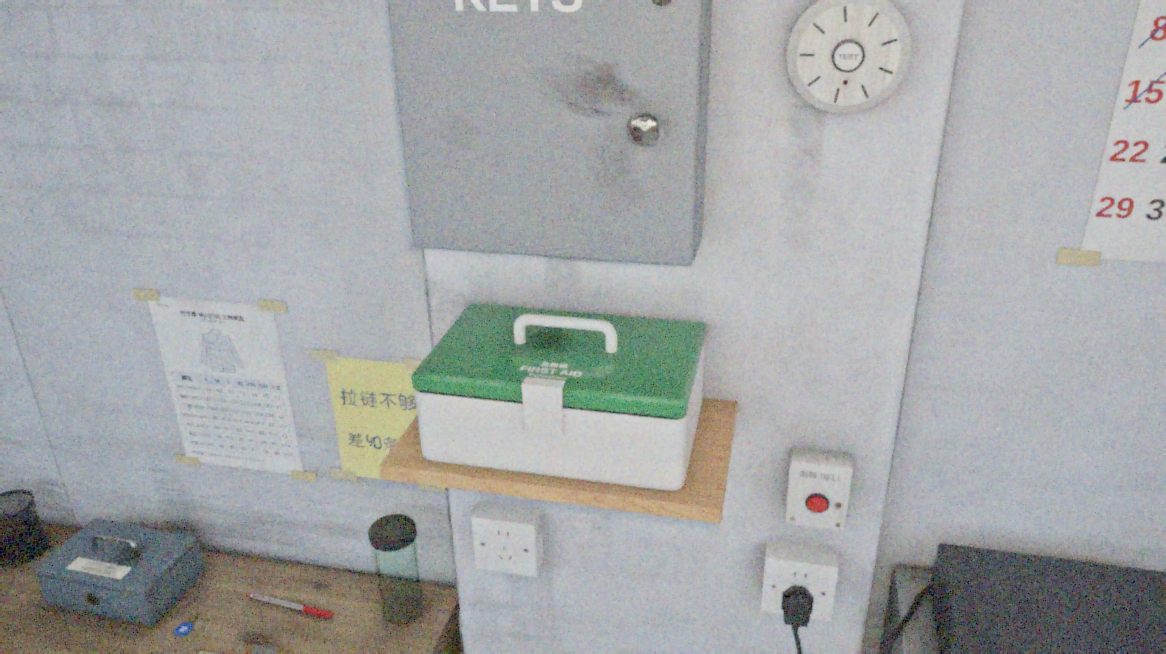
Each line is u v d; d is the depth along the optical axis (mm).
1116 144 952
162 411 1444
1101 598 1052
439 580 1462
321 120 1158
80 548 1435
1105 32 912
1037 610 1037
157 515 1552
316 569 1486
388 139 1147
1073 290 1029
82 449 1525
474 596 1291
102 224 1311
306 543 1497
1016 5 920
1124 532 1143
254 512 1494
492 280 1062
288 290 1284
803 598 1092
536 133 877
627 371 902
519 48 845
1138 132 943
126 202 1284
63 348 1435
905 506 1201
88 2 1163
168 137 1222
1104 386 1068
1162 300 1011
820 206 934
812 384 1024
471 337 978
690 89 825
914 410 1139
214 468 1472
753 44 881
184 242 1291
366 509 1432
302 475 1430
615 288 1029
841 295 970
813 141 908
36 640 1356
